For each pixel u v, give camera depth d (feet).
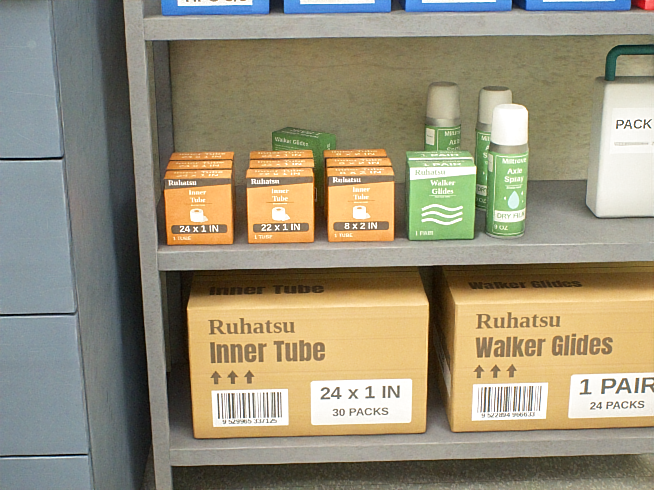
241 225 5.679
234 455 5.704
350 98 6.292
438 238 5.441
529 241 5.420
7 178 4.236
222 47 6.172
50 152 4.209
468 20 5.015
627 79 5.612
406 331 5.609
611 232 5.535
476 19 5.015
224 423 5.745
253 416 5.737
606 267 6.007
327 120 6.329
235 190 6.248
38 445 4.617
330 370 5.666
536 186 6.276
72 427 4.594
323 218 5.774
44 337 4.458
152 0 5.531
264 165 5.503
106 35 5.289
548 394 5.755
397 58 6.226
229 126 6.320
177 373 6.492
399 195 6.136
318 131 5.996
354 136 6.365
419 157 5.494
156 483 5.735
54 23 4.109
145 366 6.486
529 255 5.399
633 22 5.043
